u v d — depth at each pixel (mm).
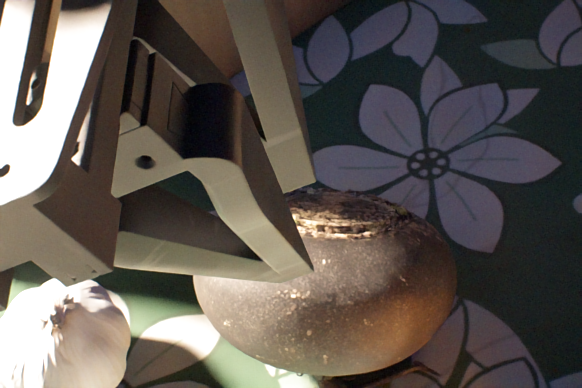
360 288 499
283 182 384
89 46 260
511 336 561
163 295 592
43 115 257
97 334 541
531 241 589
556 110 634
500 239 592
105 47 261
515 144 624
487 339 561
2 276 276
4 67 272
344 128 642
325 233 510
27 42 273
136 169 296
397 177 620
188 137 296
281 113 366
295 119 367
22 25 277
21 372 537
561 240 588
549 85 645
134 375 569
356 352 506
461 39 670
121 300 593
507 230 594
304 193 548
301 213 524
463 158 623
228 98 303
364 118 645
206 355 570
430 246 519
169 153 292
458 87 650
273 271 359
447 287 518
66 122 252
